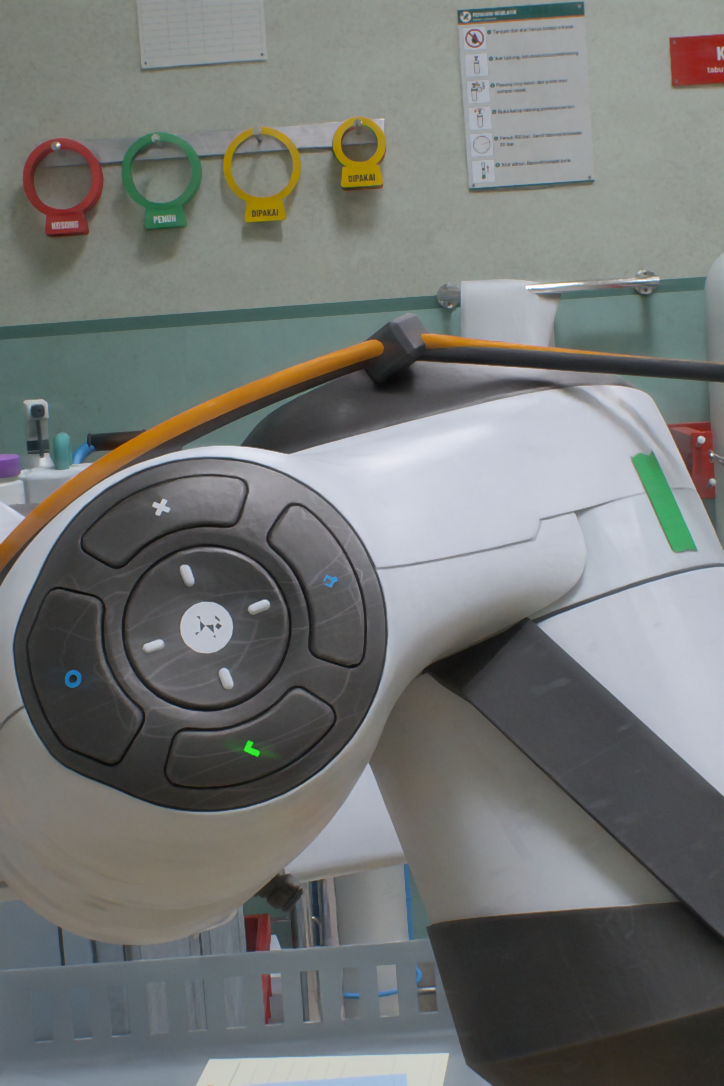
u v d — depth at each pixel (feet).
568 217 11.023
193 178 10.909
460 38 10.909
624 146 10.978
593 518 1.426
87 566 1.260
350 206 11.028
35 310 11.108
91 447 10.841
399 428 1.445
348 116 10.975
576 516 1.423
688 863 1.346
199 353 11.124
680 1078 1.367
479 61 10.922
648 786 1.362
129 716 1.237
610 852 1.372
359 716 1.252
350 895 10.299
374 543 1.287
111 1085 3.958
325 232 11.045
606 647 1.400
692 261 11.042
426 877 1.475
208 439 11.176
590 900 1.372
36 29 10.940
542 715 1.380
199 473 1.280
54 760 1.259
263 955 4.098
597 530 1.424
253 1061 4.027
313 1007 7.379
